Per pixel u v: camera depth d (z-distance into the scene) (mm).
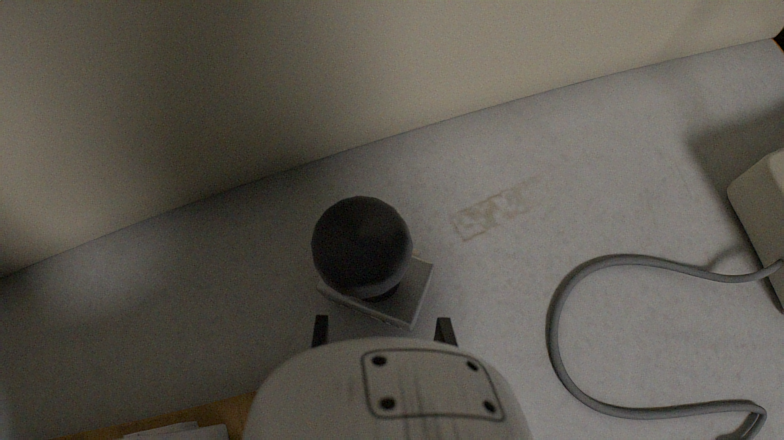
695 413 178
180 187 218
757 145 235
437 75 207
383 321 196
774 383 182
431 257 219
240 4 134
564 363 196
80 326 212
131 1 115
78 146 161
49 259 228
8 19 100
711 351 192
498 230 222
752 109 245
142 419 179
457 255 218
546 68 229
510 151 239
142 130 170
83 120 150
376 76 193
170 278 220
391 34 172
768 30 257
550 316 205
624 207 224
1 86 118
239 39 148
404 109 224
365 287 134
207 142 194
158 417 179
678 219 219
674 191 226
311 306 212
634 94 251
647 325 200
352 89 196
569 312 205
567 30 203
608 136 240
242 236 227
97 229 222
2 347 208
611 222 221
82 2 108
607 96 251
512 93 243
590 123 244
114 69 136
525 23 190
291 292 215
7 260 210
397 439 77
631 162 234
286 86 180
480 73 216
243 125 192
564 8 187
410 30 173
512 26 189
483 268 215
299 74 176
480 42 194
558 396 190
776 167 180
